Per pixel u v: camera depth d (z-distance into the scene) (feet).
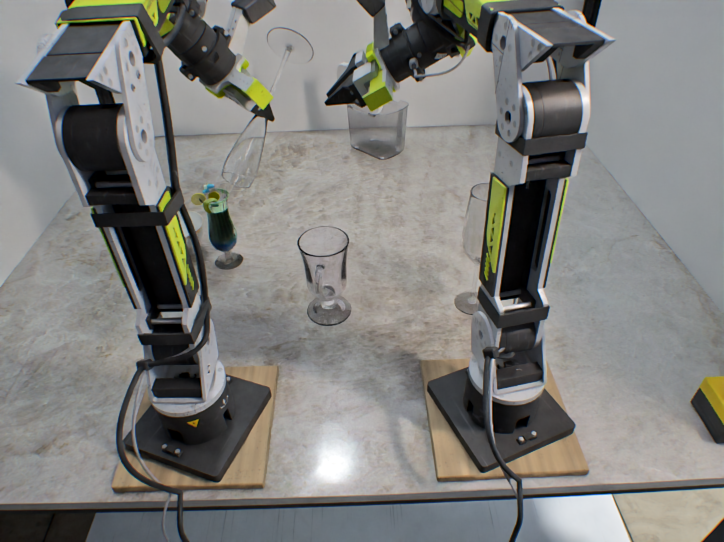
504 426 2.080
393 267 3.111
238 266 3.155
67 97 1.440
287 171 4.073
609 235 3.311
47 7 3.605
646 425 2.222
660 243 3.232
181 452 2.072
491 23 1.509
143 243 1.793
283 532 3.839
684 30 2.949
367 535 3.808
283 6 3.990
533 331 1.946
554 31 1.363
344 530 3.841
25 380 2.500
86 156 1.403
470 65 4.320
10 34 3.197
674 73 3.067
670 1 3.065
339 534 3.819
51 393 2.436
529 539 3.751
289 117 4.575
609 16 3.817
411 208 3.611
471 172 3.989
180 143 4.525
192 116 4.543
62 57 1.295
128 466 1.759
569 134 1.480
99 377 2.506
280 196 3.781
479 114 4.600
